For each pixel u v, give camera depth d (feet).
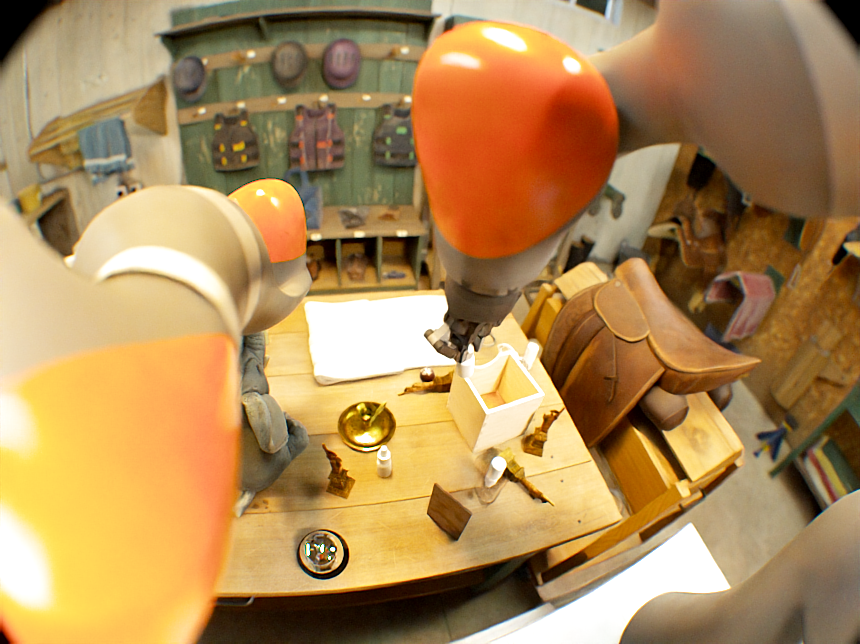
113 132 3.965
